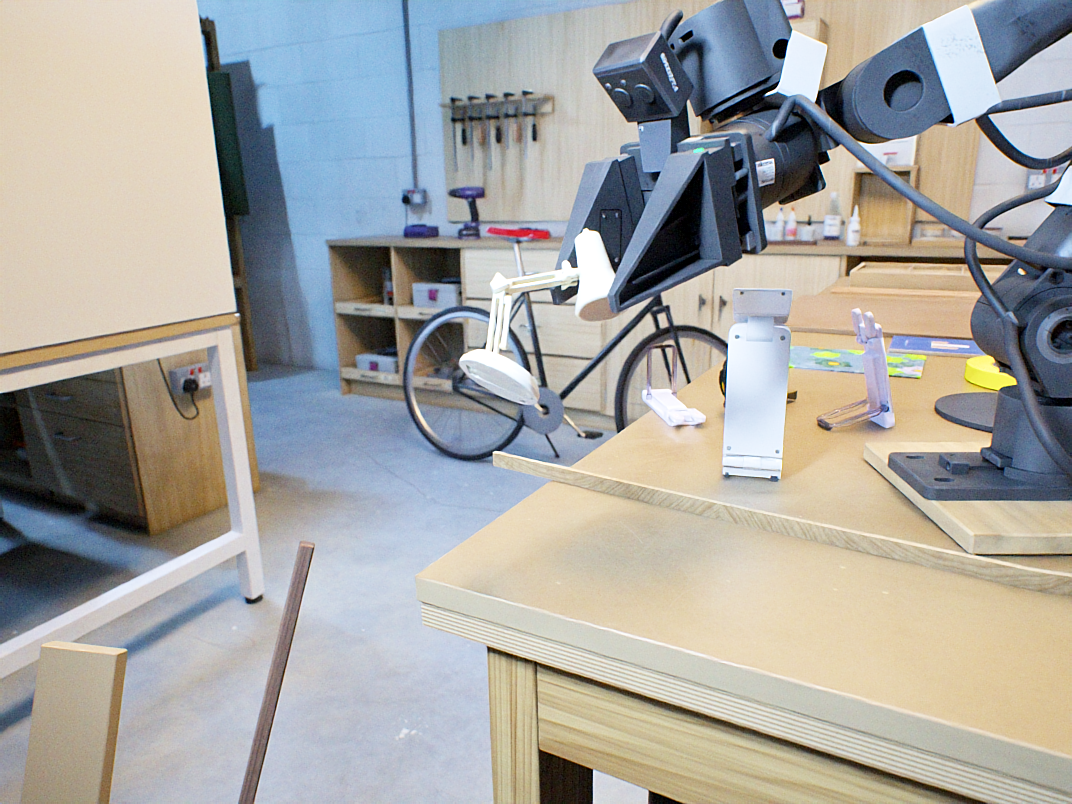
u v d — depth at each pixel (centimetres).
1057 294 49.6
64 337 160.1
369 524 270.2
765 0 47.6
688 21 48.2
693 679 38.9
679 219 43.6
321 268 493.6
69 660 69.5
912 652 38.1
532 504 57.2
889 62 47.2
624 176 47.8
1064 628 39.9
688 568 47.0
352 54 440.7
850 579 45.3
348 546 253.6
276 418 402.7
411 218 449.1
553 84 383.8
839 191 332.1
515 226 416.5
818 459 65.4
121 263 169.7
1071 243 48.7
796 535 50.9
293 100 470.5
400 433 372.9
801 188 52.7
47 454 280.9
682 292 330.5
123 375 248.2
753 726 38.1
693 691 39.3
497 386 44.2
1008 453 53.9
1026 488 51.8
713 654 38.3
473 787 149.4
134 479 257.0
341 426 386.3
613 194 47.5
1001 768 32.4
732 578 45.7
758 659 37.8
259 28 469.5
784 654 38.2
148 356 179.8
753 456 60.2
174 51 175.7
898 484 57.9
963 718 33.3
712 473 62.7
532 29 382.0
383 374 426.6
